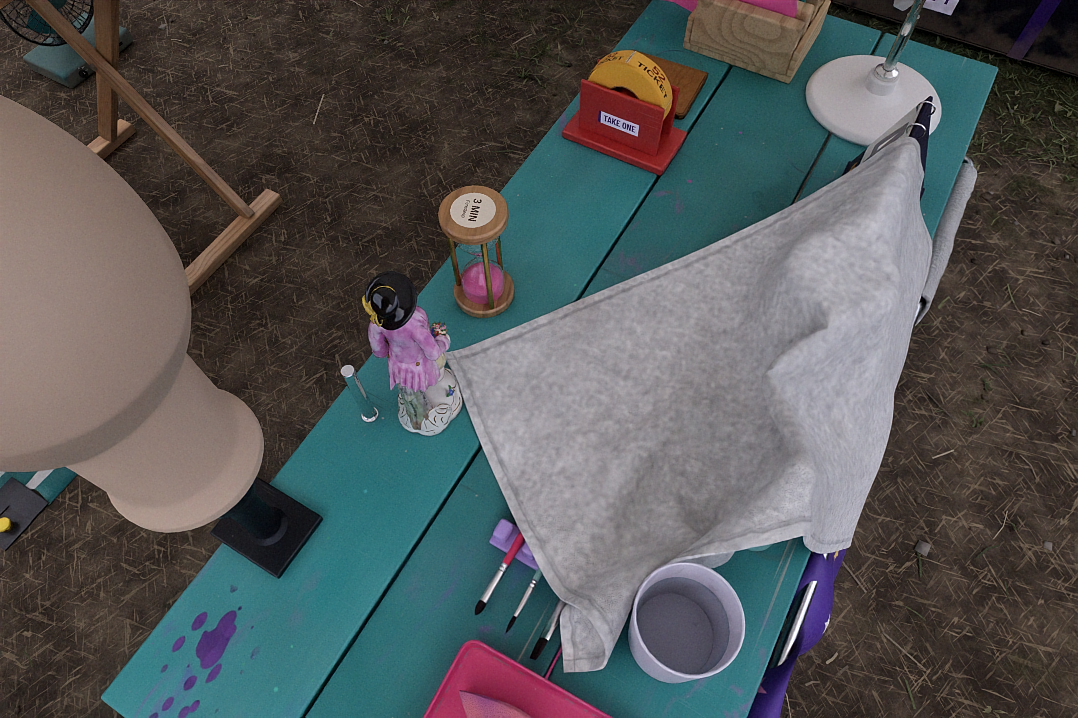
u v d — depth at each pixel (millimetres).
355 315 1612
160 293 286
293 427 1477
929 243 753
